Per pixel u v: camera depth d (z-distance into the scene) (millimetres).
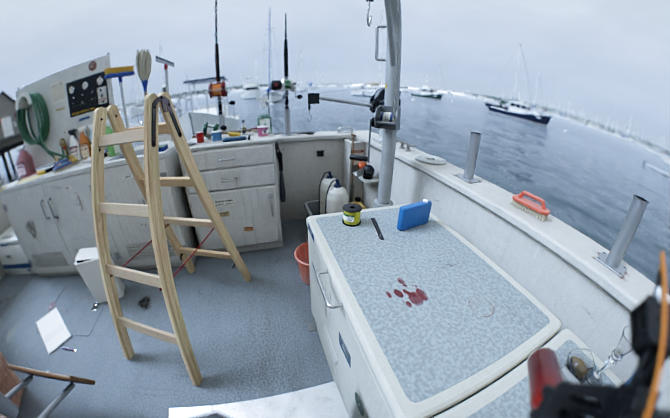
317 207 2131
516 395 350
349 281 722
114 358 917
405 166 1502
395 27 989
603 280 422
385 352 502
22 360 649
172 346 1071
